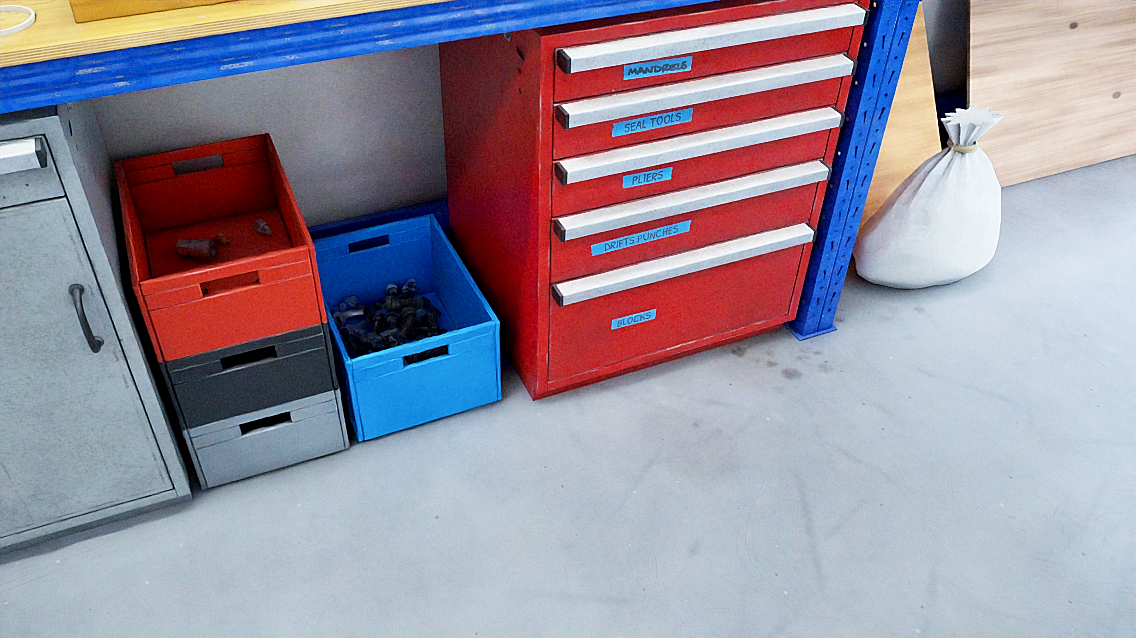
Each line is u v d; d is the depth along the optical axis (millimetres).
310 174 2072
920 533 1719
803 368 2050
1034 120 2619
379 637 1530
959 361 2082
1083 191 2645
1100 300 2264
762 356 2076
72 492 1569
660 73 1541
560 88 1481
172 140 1897
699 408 1949
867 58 1702
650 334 1928
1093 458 1871
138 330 1515
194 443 1660
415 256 2114
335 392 1725
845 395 1990
